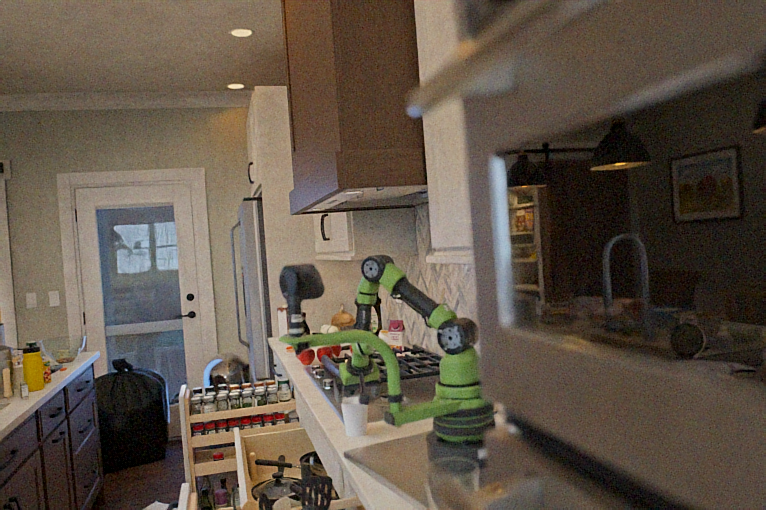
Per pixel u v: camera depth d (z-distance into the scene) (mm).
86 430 3133
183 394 2565
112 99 4614
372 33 1681
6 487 2016
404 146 1703
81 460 3085
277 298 3662
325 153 1875
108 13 3116
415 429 1652
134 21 3250
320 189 1893
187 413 2558
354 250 2744
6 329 4428
